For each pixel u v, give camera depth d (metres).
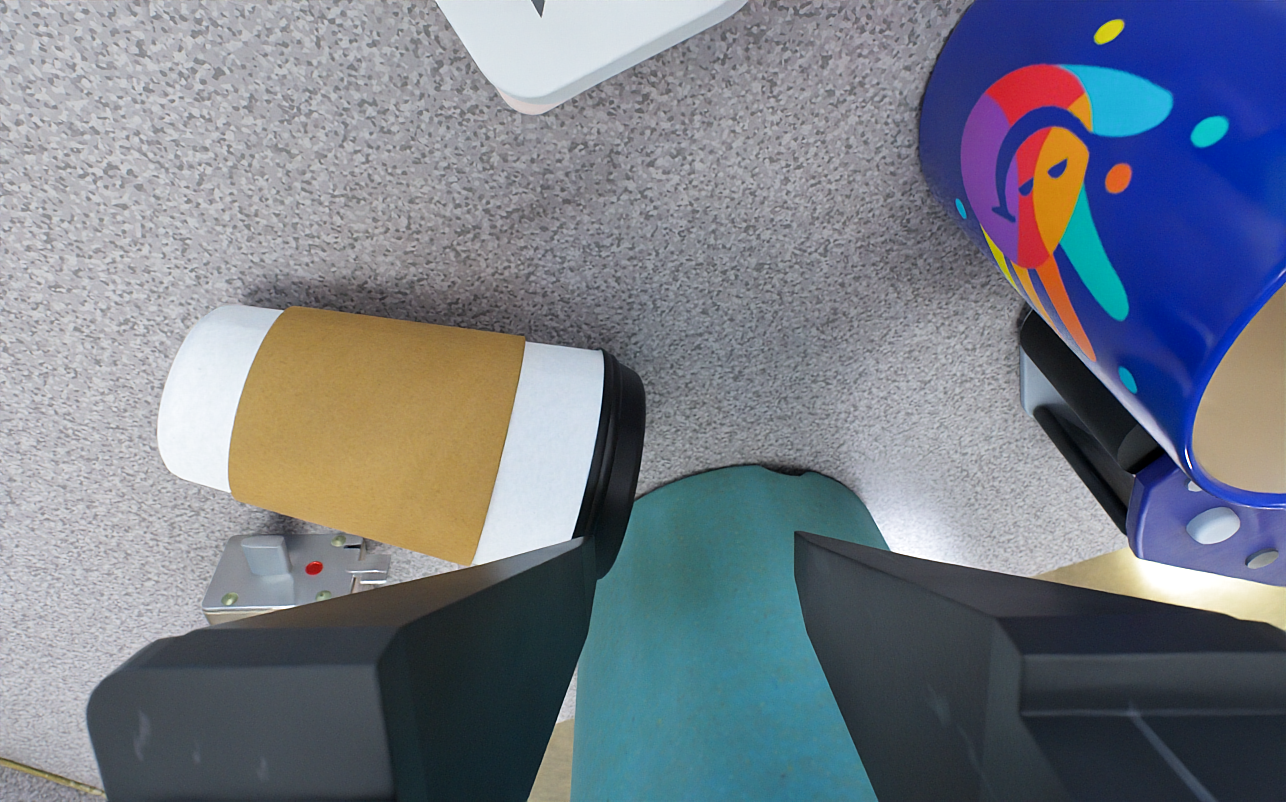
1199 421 0.137
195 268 0.177
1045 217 0.128
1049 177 0.126
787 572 0.211
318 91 0.153
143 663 0.065
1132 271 0.108
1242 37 0.102
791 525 0.227
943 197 0.173
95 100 0.149
